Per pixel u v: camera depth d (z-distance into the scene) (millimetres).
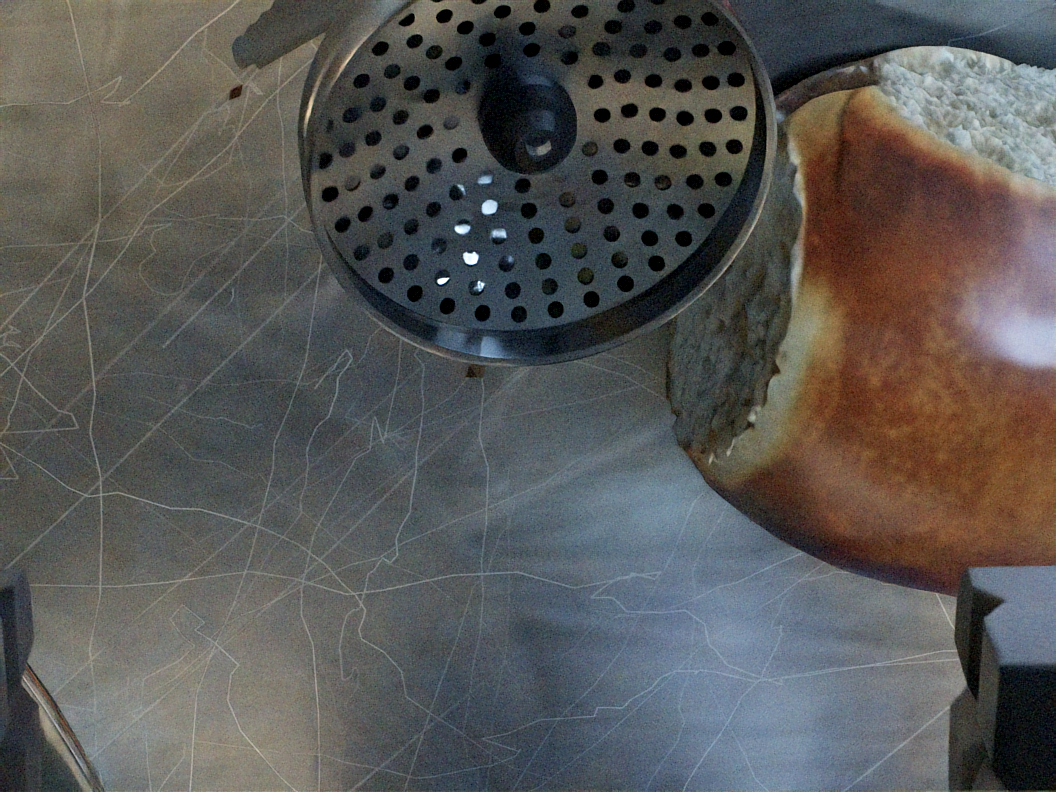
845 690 495
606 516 463
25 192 408
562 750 489
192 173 412
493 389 444
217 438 439
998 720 181
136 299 422
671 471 460
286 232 421
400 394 441
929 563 415
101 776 471
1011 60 430
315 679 469
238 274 423
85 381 428
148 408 433
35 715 196
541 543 463
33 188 408
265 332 430
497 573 465
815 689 494
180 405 434
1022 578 191
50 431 432
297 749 477
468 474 452
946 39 426
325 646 466
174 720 468
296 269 425
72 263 416
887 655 493
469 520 458
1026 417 397
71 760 292
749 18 417
